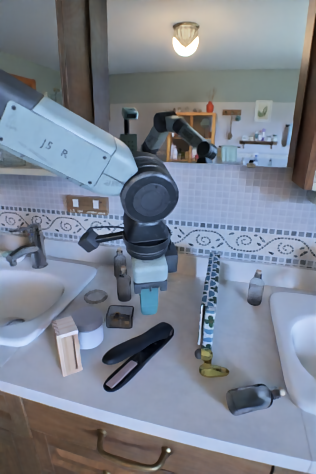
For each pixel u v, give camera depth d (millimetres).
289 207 781
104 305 748
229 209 827
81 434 534
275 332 632
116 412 456
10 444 628
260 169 766
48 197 974
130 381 516
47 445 584
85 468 592
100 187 308
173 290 826
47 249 1032
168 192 324
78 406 472
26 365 546
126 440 503
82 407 470
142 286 394
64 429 544
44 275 875
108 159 290
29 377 518
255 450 401
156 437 478
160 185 315
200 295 802
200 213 854
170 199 330
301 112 679
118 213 925
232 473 462
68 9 641
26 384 503
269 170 761
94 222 961
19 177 977
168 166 830
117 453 526
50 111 257
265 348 601
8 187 1004
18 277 900
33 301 894
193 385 509
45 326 643
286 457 391
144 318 698
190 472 489
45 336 628
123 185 313
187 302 767
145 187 312
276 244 826
